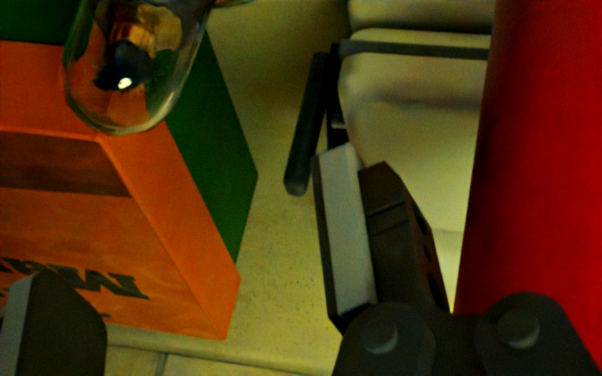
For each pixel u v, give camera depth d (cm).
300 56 41.4
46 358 16.9
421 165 34.1
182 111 39.2
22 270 44.8
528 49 20.9
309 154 35.5
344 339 13.3
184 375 53.0
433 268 15.2
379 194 15.5
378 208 15.3
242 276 53.6
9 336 16.9
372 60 31.4
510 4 22.3
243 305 52.8
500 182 19.7
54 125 31.6
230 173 46.9
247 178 50.1
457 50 30.9
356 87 31.2
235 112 46.6
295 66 42.2
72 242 40.1
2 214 38.9
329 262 14.5
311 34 39.9
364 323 13.3
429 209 37.0
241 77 43.9
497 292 18.4
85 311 18.7
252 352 51.5
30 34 34.1
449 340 13.1
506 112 20.5
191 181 40.3
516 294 12.4
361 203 15.5
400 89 30.8
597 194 18.3
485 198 20.0
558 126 19.3
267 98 45.1
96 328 18.8
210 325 46.3
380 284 14.3
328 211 15.2
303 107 36.3
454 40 31.3
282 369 52.2
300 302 52.3
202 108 41.7
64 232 39.2
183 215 39.8
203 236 42.7
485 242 19.3
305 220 54.6
